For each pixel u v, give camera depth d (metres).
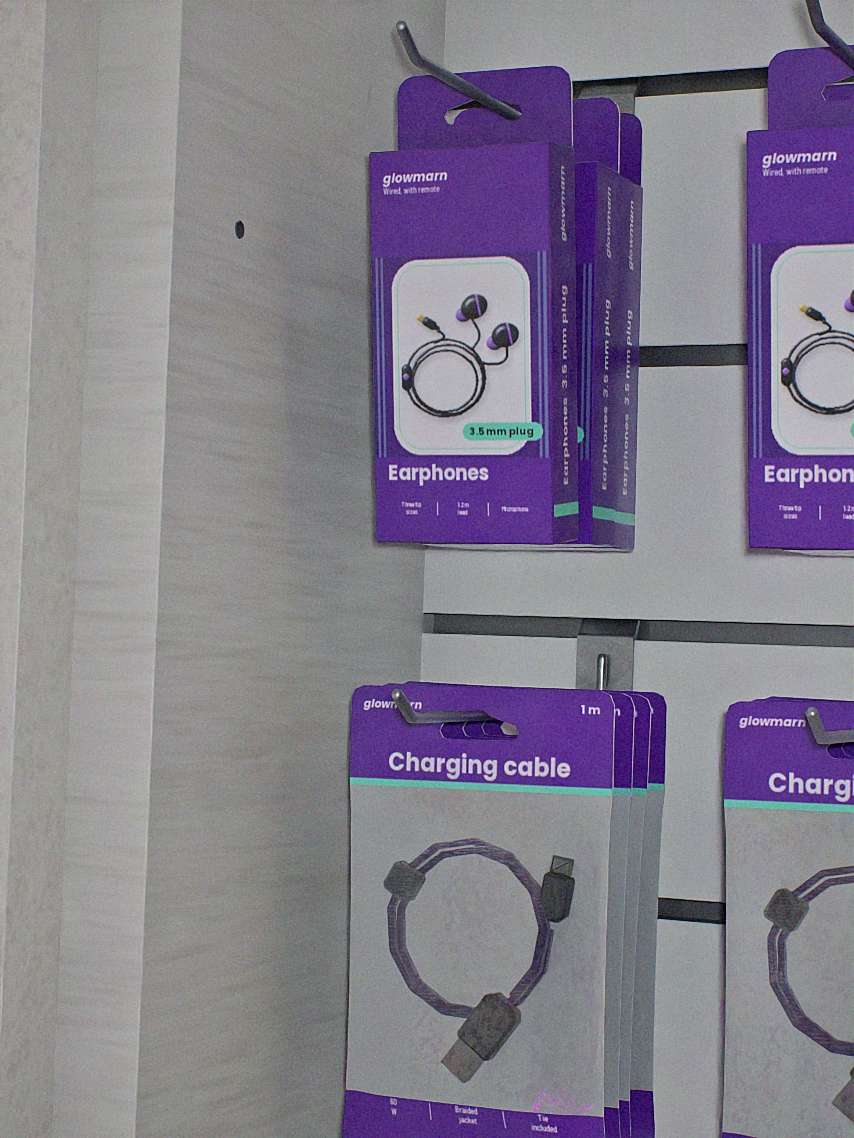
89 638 0.814
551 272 0.829
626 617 0.967
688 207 0.964
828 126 0.786
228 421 0.847
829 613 0.931
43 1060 0.805
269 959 0.883
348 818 0.943
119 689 0.808
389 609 0.975
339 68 0.923
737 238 0.955
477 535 0.849
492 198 0.836
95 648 0.813
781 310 0.798
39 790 0.800
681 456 0.960
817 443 0.796
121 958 0.803
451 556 1.001
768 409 0.802
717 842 0.945
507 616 1.002
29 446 0.791
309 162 0.901
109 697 0.810
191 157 0.819
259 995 0.877
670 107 0.970
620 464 0.898
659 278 0.968
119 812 0.806
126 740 0.806
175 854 0.818
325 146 0.913
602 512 0.876
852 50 0.781
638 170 0.917
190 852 0.828
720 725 0.947
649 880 0.880
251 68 0.858
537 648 0.983
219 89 0.836
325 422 0.918
